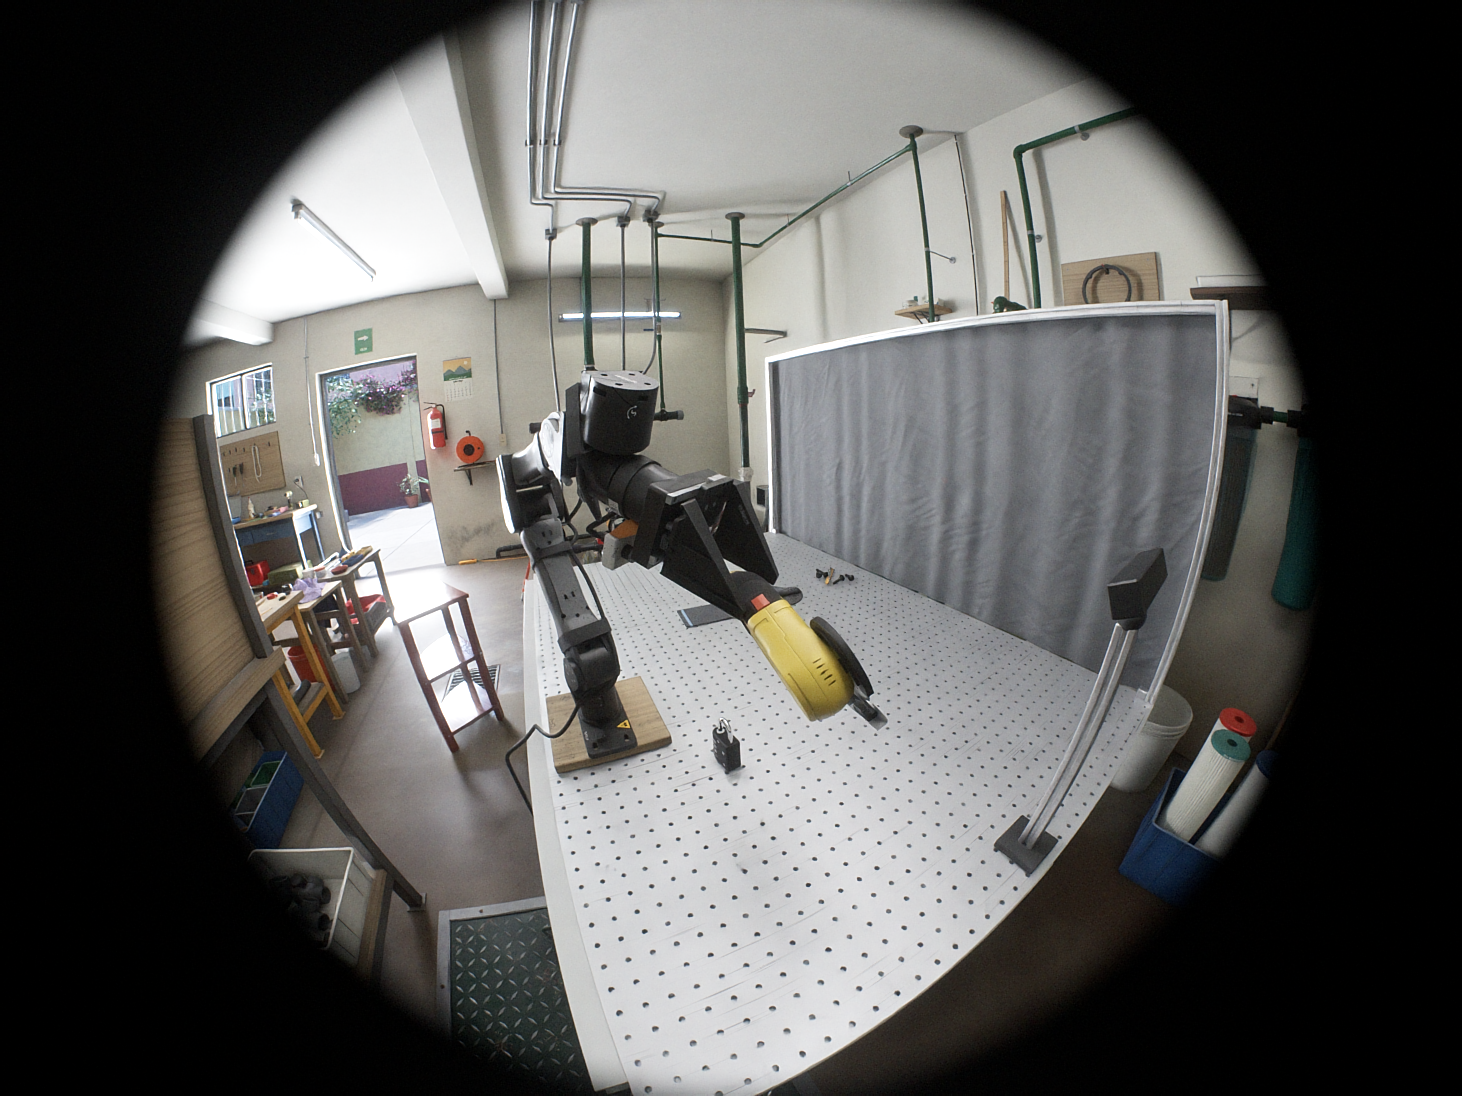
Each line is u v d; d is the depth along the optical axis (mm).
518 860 919
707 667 786
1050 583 706
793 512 1561
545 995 547
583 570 591
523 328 3347
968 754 505
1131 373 489
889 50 857
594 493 379
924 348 897
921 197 1473
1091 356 549
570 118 1224
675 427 4226
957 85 973
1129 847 713
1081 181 942
